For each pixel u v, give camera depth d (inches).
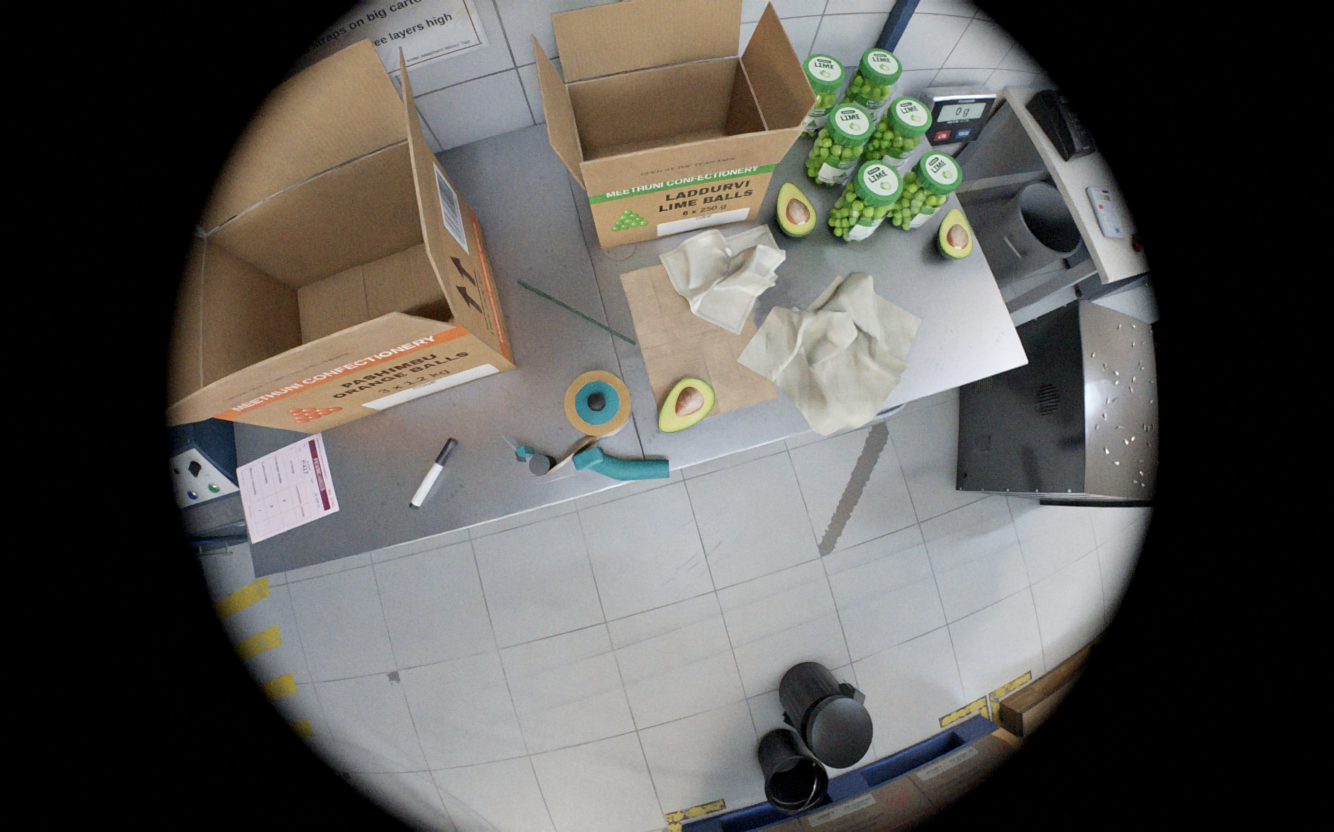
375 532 27.89
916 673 57.28
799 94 22.57
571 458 28.32
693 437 29.34
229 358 22.42
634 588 59.09
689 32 25.11
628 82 27.23
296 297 30.26
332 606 57.64
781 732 54.88
